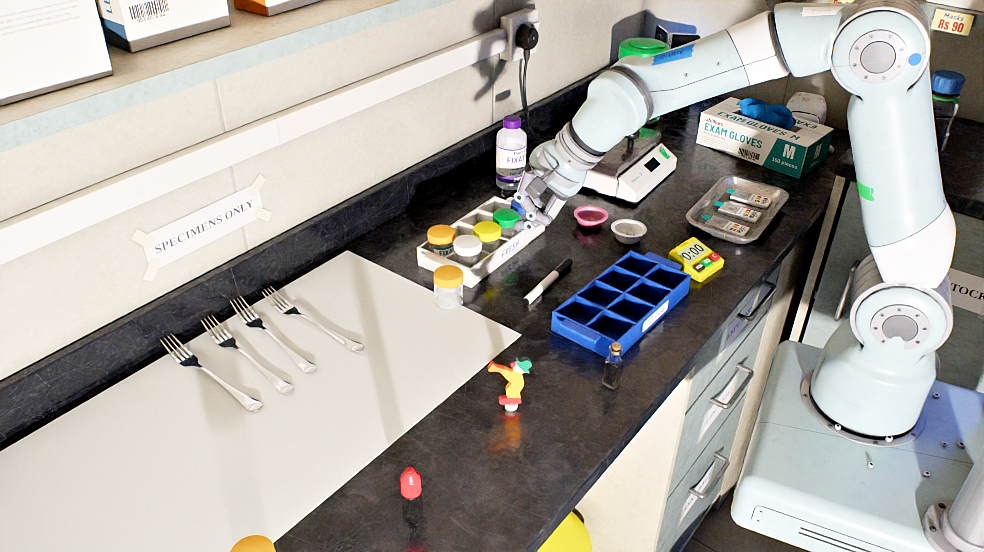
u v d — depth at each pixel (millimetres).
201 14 812
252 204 1125
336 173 1242
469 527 827
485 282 1208
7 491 855
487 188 1464
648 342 1089
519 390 961
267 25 846
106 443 918
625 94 836
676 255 1229
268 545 740
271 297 1147
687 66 805
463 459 907
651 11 1883
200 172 1012
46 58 666
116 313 1007
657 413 1285
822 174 1529
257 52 797
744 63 774
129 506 842
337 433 938
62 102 661
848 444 896
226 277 1111
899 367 850
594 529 1537
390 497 860
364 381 1015
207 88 997
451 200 1424
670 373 1035
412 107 1333
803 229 1366
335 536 816
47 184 873
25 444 914
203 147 1004
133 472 882
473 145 1484
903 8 691
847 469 864
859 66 718
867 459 876
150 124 950
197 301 1084
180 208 1029
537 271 1234
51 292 923
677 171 1531
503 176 1444
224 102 1026
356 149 1260
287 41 822
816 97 1637
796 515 837
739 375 1527
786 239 1322
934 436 906
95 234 943
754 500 853
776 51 755
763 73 776
